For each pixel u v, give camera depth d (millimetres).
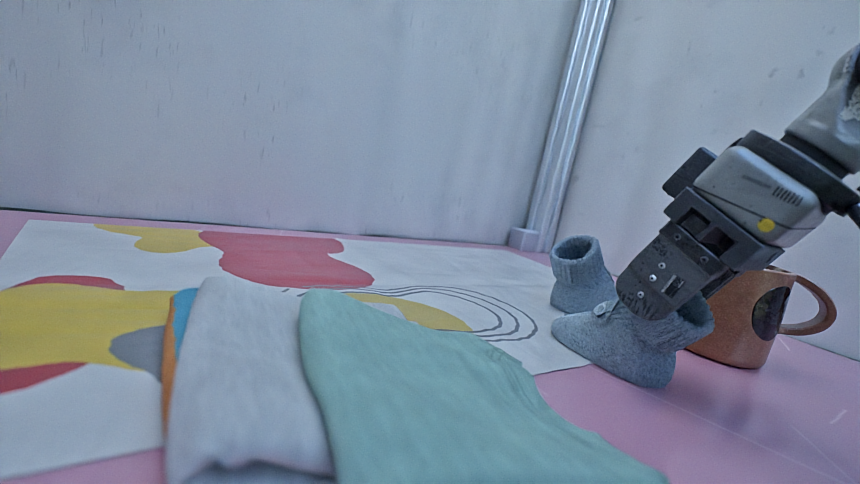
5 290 267
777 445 269
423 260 573
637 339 315
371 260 516
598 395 288
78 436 167
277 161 569
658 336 301
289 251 488
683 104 674
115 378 205
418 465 143
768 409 320
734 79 626
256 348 210
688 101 668
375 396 166
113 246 389
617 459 199
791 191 236
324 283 402
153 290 309
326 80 582
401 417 159
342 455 145
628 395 297
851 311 515
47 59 431
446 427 163
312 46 557
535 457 170
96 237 404
